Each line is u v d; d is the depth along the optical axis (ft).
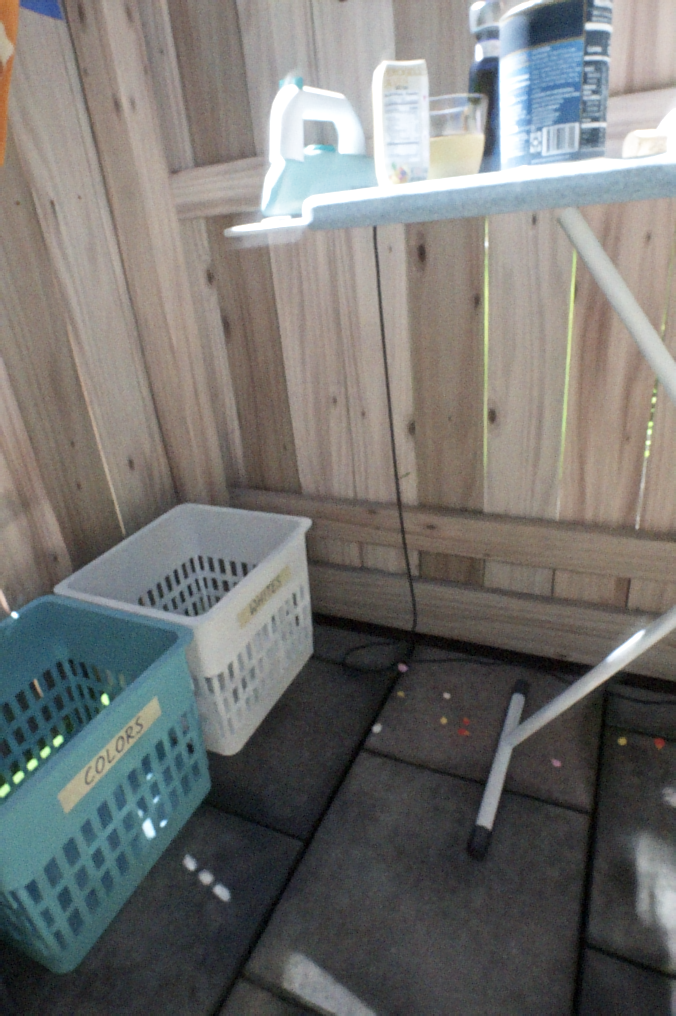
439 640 4.462
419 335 3.600
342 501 4.311
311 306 3.814
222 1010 2.367
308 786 3.315
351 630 4.678
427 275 3.428
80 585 3.603
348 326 3.767
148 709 2.748
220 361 4.294
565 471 3.578
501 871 2.771
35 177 3.203
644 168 1.441
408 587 4.329
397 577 4.375
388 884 2.768
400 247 3.423
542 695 3.773
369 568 4.531
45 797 2.262
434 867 2.821
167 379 4.040
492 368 3.500
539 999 2.295
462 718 3.666
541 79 1.517
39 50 3.141
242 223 3.767
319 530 4.417
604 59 1.513
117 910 2.739
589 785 3.144
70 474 3.634
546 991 2.317
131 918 2.732
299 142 2.137
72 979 2.517
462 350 3.529
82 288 3.559
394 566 4.424
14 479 3.291
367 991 2.378
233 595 3.229
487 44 2.142
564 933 2.501
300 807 3.195
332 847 2.966
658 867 2.712
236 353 4.207
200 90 3.514
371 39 3.032
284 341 4.005
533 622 4.010
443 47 2.918
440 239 3.313
